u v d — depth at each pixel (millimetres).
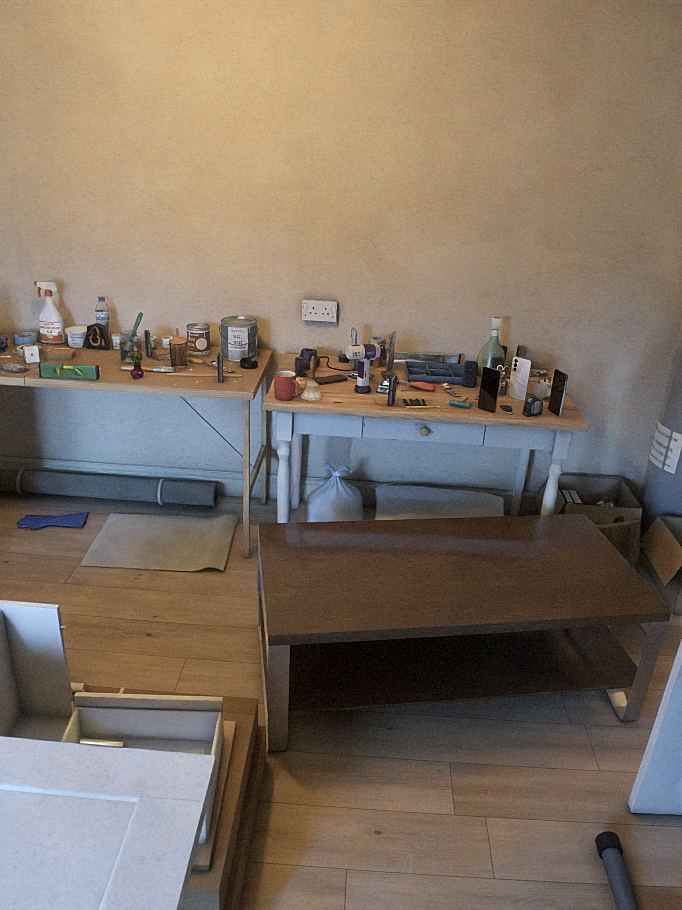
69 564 2986
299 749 2177
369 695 2175
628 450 3436
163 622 2685
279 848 1869
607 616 2129
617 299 3145
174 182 3019
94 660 2475
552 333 3220
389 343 3035
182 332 3287
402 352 3201
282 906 1725
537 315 3189
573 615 2123
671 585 2922
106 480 3438
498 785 2092
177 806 1143
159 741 1820
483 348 3090
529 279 3126
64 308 3261
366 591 2179
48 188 3047
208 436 3494
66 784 1166
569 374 3294
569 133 2879
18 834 1082
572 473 3497
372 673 2264
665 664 2616
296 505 3509
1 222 3112
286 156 2961
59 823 1105
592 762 2185
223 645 2589
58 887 1010
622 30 2717
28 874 1024
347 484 3233
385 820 1965
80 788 1161
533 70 2790
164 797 1156
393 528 2526
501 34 2743
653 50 2740
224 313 3243
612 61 2763
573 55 2761
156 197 3047
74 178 3026
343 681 2224
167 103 2893
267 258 3135
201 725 1808
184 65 2832
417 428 2763
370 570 2282
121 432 3504
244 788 1825
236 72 2837
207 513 3434
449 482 3543
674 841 1939
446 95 2841
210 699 1792
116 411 3460
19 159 3001
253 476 3122
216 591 2879
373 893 1769
